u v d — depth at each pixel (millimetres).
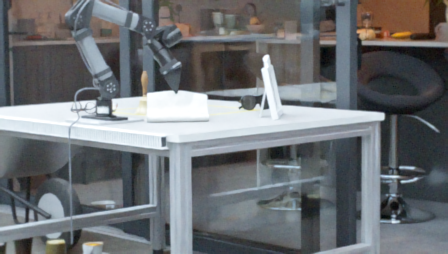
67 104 4866
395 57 6307
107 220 5075
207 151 3744
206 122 4037
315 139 4091
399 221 5967
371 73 6229
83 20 4002
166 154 3710
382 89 6836
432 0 8418
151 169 5265
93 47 4038
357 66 4651
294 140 4018
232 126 3892
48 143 5309
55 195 5291
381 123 6861
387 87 6807
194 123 4006
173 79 4139
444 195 6574
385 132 6845
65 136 4040
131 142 3777
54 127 4086
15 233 4768
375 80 6868
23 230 4781
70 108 4667
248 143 3883
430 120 6603
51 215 5322
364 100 6074
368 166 4324
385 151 6857
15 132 4346
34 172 5478
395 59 6300
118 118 4026
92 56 4040
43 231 4849
